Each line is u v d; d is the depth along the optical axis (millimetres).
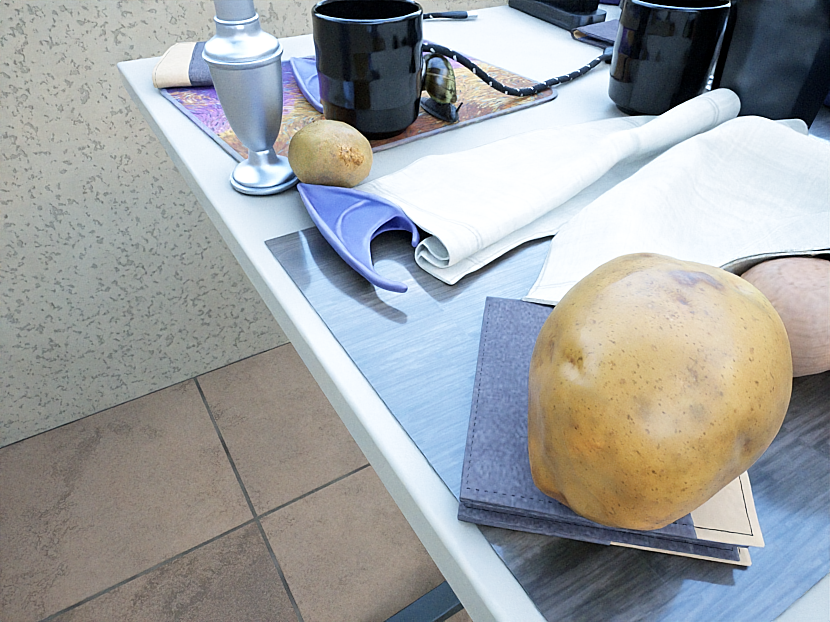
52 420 1176
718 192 355
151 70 572
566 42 651
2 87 842
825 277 227
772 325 161
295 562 972
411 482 214
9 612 909
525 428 216
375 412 240
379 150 430
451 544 196
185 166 419
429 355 264
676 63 437
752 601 180
